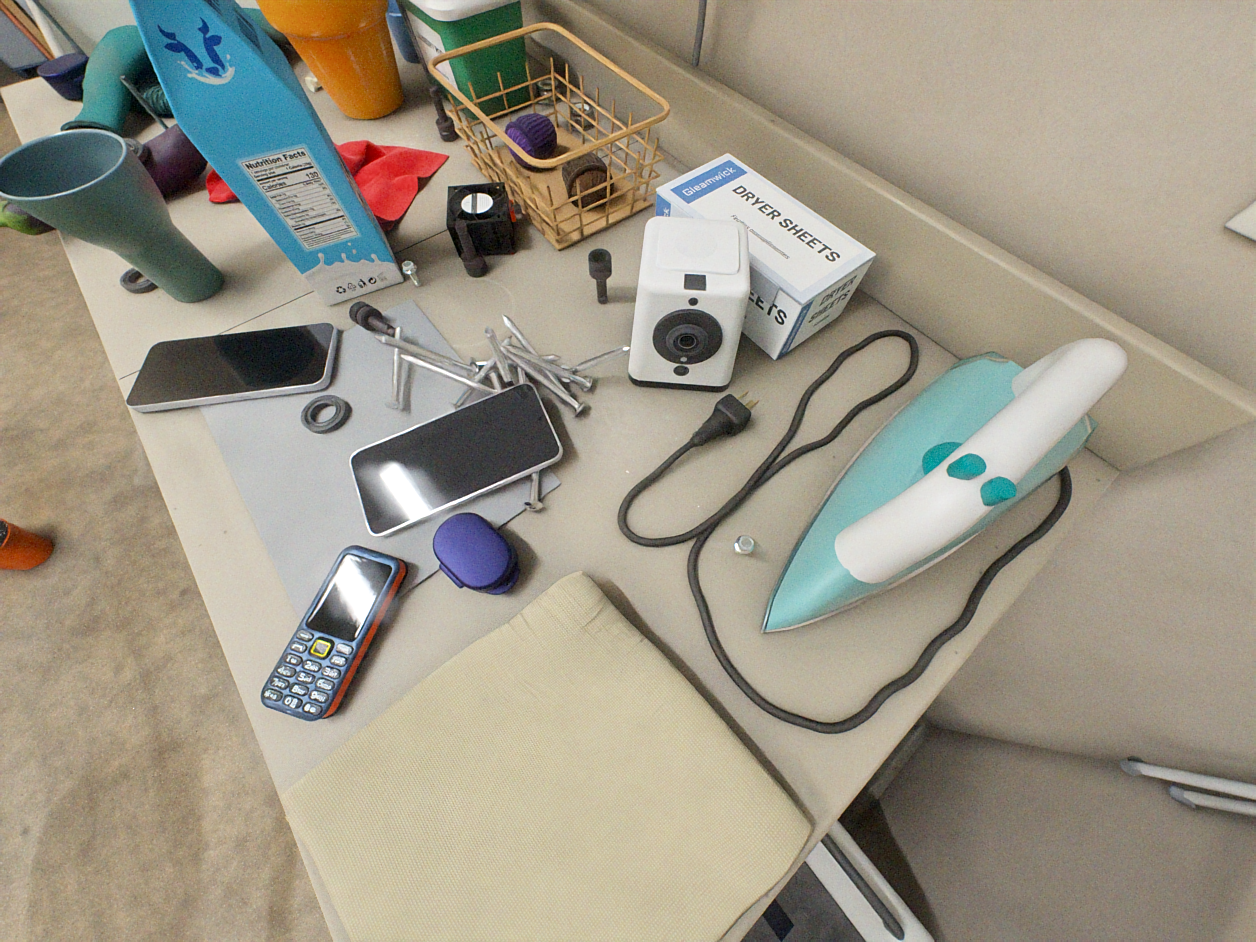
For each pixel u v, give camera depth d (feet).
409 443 1.159
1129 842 1.735
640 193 1.703
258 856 3.160
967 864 2.150
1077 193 1.071
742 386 1.331
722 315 1.062
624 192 1.543
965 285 1.246
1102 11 0.899
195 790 3.323
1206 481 1.196
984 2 1.014
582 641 0.905
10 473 4.429
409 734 0.889
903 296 1.402
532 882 0.810
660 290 1.017
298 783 0.831
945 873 2.196
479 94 1.821
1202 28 0.826
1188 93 0.876
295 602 1.037
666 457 1.223
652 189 1.644
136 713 3.537
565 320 1.438
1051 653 1.956
